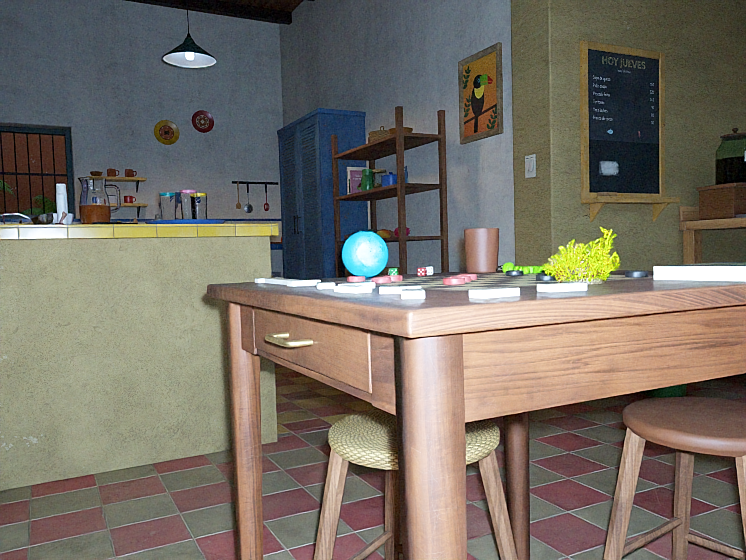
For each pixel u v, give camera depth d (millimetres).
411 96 4816
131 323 2391
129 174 6405
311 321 820
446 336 573
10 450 2222
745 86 3963
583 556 1612
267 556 1660
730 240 3936
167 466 2401
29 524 1927
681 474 1379
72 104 6314
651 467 2236
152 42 6643
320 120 5314
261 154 7200
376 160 5357
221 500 2048
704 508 1886
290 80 7046
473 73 4100
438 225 4570
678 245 3723
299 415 3089
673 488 2043
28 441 2246
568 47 3300
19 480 2237
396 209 5095
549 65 3253
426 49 4606
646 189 3567
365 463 1069
